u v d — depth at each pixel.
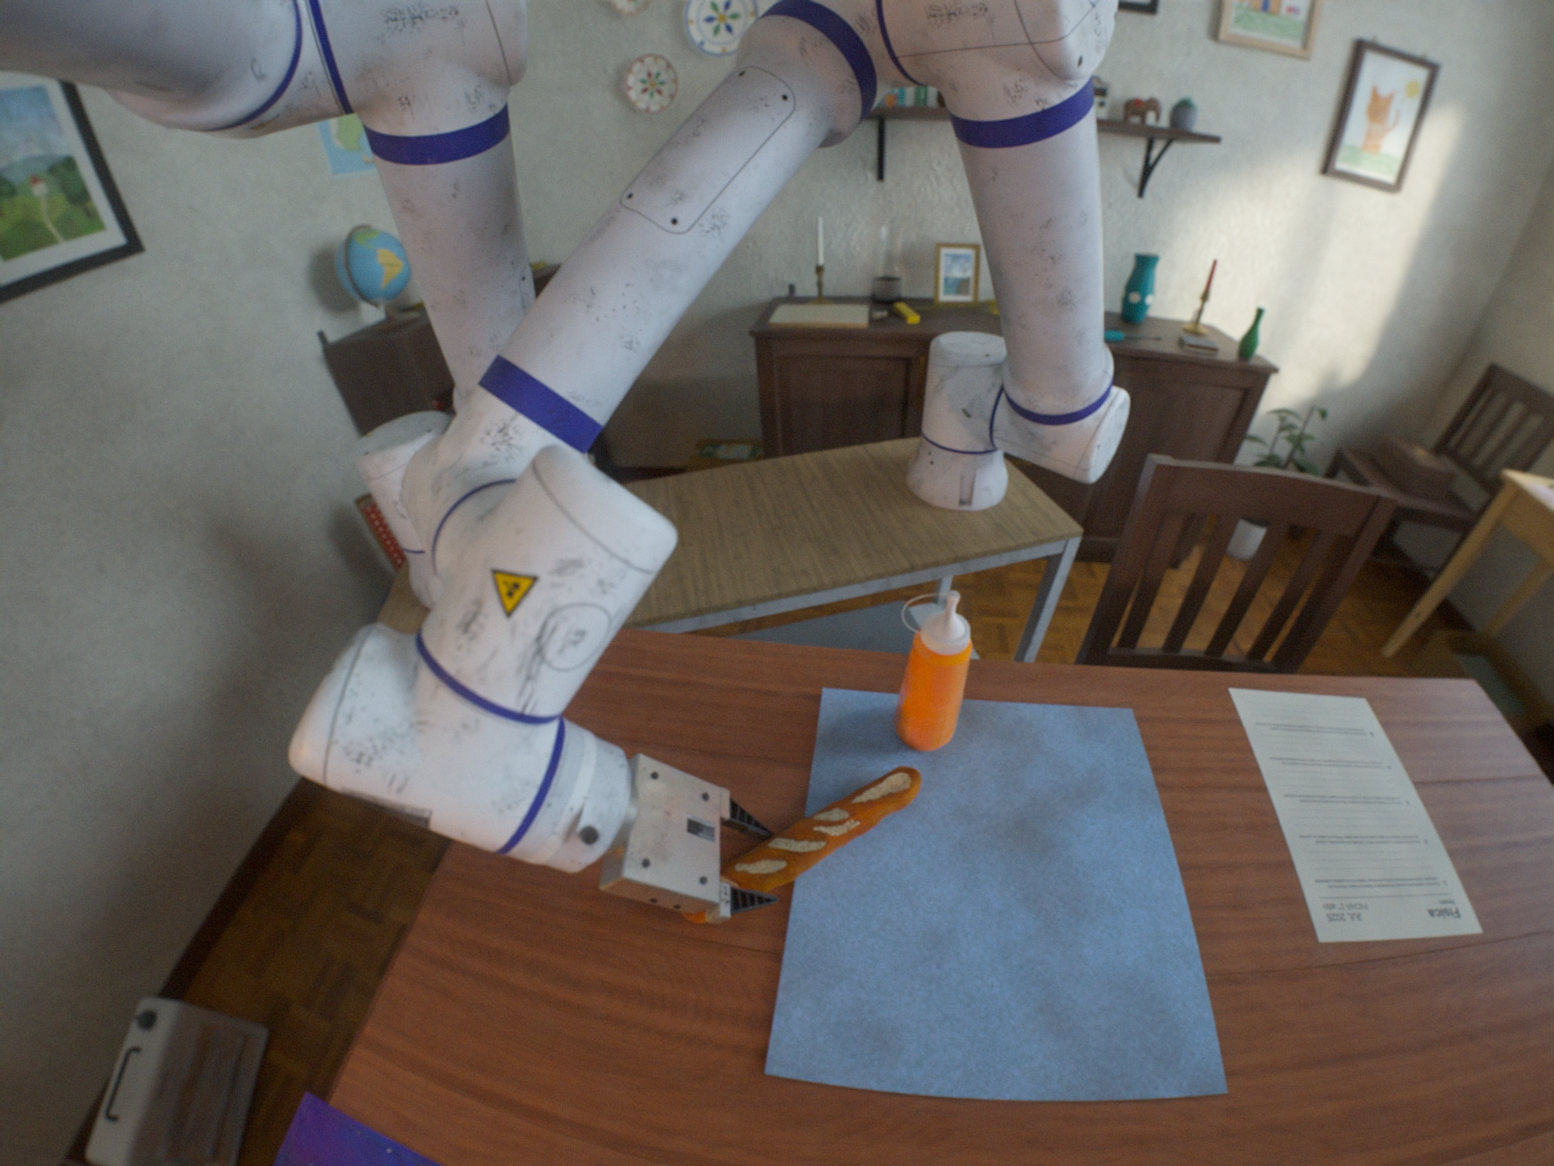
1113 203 1.451
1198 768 0.486
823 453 1.155
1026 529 0.916
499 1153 0.276
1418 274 1.289
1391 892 0.351
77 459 0.681
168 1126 0.503
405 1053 0.321
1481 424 1.343
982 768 0.510
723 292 1.871
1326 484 0.605
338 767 0.236
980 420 0.843
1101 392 0.660
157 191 0.723
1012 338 0.623
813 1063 0.328
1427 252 1.235
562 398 0.356
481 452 0.344
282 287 1.072
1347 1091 0.249
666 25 1.310
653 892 0.341
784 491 1.043
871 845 0.459
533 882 0.441
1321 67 1.025
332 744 0.232
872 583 0.861
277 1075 0.732
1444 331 1.368
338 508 1.347
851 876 0.439
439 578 0.312
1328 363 1.580
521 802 0.286
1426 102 0.958
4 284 0.494
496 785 0.278
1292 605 0.726
